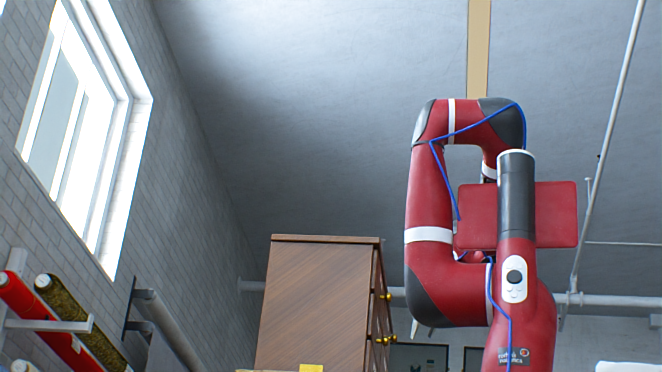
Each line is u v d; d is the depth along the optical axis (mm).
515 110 2192
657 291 8908
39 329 4010
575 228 2072
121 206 5654
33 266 4419
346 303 1743
